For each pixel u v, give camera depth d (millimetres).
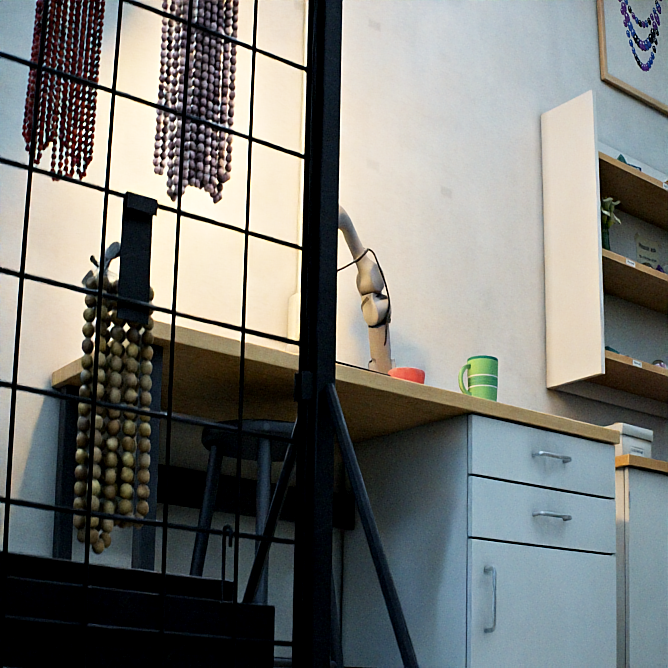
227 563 3283
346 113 3787
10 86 3074
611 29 4717
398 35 3981
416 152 3952
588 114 4164
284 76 3653
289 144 3627
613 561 3397
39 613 947
